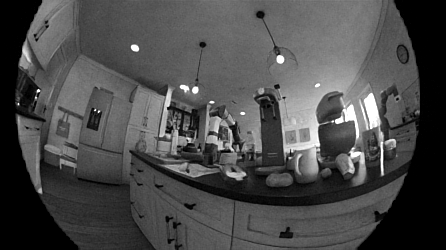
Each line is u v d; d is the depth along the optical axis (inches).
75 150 44.76
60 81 37.36
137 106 88.81
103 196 31.76
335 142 11.98
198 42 68.00
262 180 14.46
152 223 17.45
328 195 5.07
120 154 62.53
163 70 94.44
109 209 24.54
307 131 159.64
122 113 71.91
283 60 33.16
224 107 35.39
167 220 13.53
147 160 25.23
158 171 22.10
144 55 75.71
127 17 44.02
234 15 49.92
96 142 49.87
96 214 15.87
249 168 26.60
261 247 5.93
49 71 20.17
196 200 14.15
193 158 38.05
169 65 88.57
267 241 6.14
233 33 60.90
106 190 39.53
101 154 50.44
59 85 37.08
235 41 66.39
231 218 9.97
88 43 50.54
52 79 25.48
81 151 38.31
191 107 172.93
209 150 27.84
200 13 49.29
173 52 75.46
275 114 25.13
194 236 11.09
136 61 80.96
